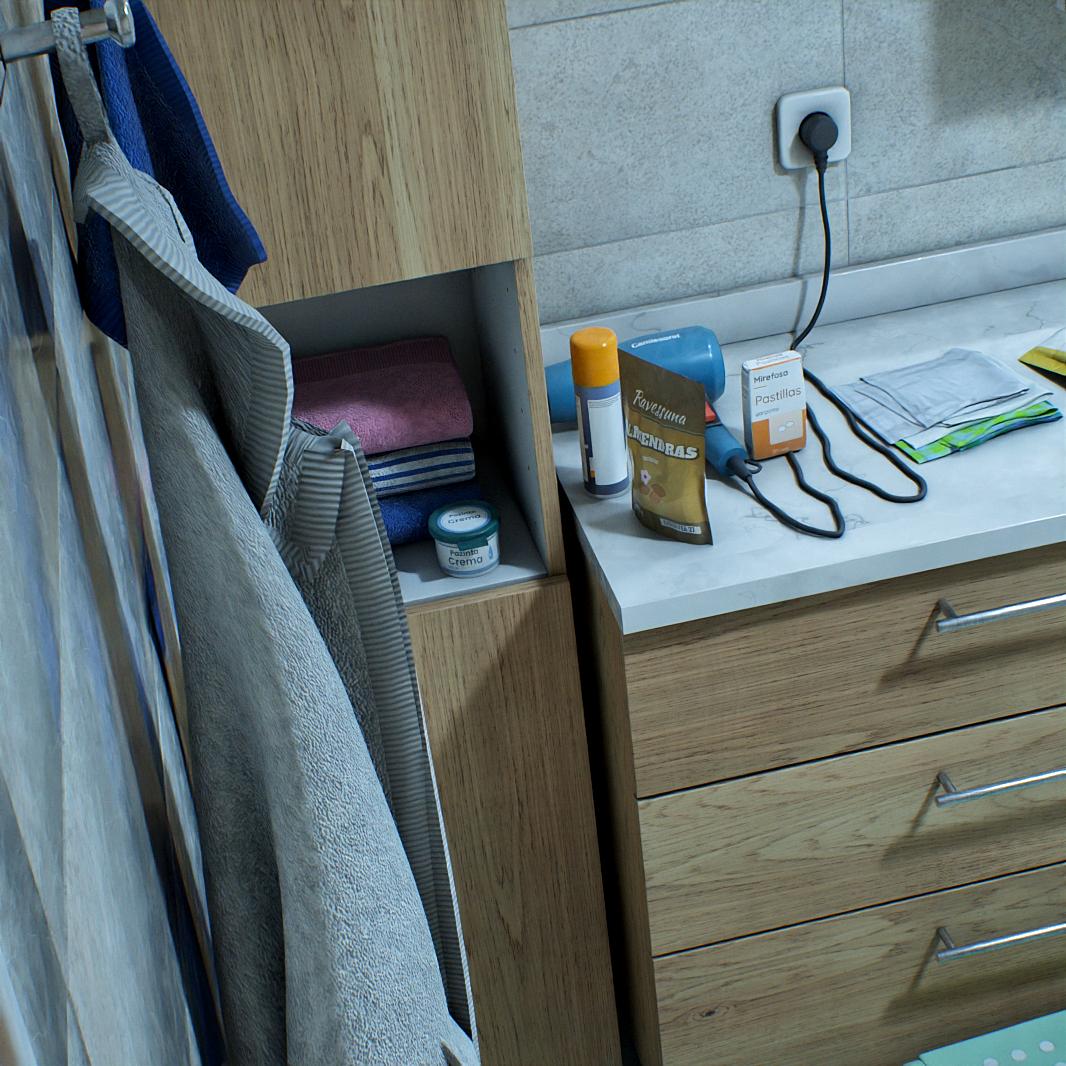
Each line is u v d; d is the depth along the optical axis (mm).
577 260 2205
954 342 2219
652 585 1857
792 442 2032
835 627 1918
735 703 1936
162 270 749
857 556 1862
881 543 1877
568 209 2174
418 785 943
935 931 2140
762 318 2268
